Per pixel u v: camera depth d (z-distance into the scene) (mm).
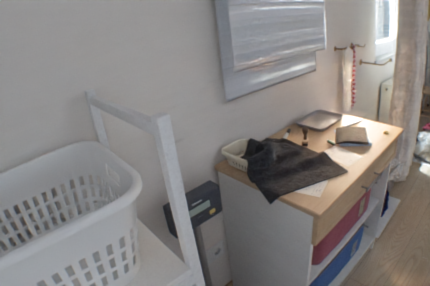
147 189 1011
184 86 1005
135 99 894
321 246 1104
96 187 755
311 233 906
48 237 393
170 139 483
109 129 861
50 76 699
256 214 1101
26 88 662
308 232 915
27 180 655
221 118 1161
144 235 714
